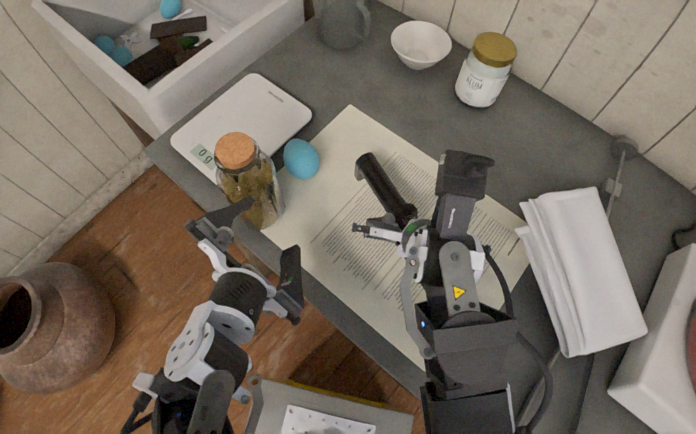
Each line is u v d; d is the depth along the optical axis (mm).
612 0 509
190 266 1438
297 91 718
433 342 309
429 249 336
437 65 745
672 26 467
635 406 448
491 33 616
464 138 669
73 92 1147
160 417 331
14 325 1195
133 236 1493
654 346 443
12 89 975
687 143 571
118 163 1487
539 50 662
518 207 610
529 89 719
